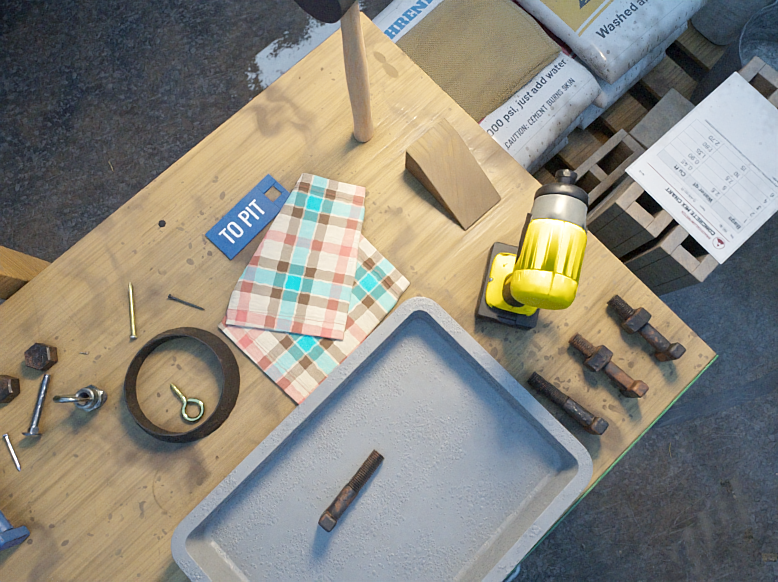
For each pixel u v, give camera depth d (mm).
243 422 633
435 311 607
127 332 653
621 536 1413
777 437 1460
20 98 1651
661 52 1378
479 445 623
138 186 1596
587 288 663
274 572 597
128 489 619
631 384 610
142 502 616
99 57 1677
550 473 616
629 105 1512
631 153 1290
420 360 641
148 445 628
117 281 665
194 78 1663
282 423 584
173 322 655
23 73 1666
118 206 1585
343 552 601
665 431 1463
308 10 418
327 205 674
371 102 710
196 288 663
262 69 1667
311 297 651
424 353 643
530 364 645
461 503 611
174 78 1663
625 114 1507
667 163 858
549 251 457
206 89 1656
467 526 606
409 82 715
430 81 716
